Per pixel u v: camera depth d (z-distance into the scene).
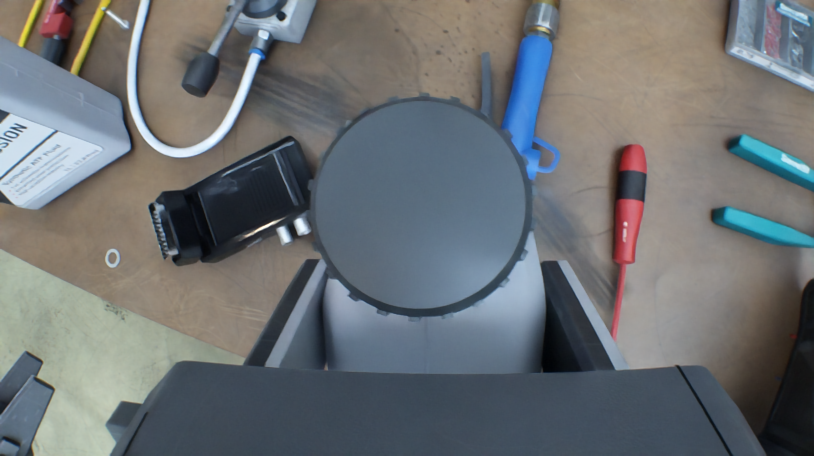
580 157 0.334
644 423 0.059
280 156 0.339
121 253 0.365
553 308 0.110
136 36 0.384
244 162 0.342
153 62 0.386
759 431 0.292
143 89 0.383
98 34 0.400
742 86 0.327
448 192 0.075
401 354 0.101
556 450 0.056
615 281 0.320
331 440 0.058
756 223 0.294
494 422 0.061
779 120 0.320
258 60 0.359
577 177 0.333
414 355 0.101
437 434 0.059
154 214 0.324
